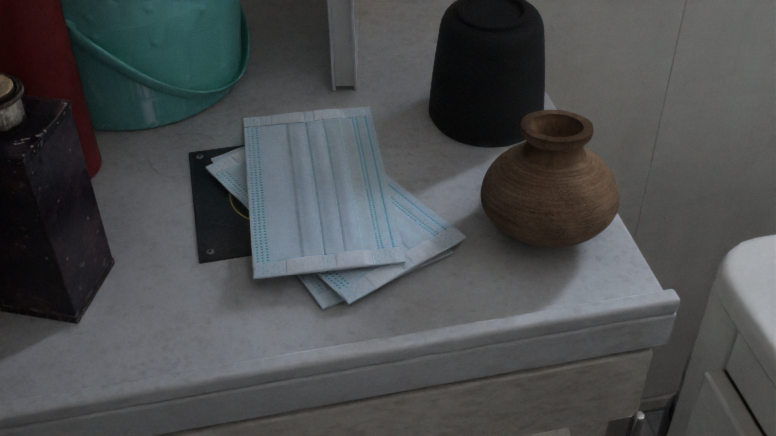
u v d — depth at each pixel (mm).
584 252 638
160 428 564
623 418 660
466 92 699
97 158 697
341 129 723
